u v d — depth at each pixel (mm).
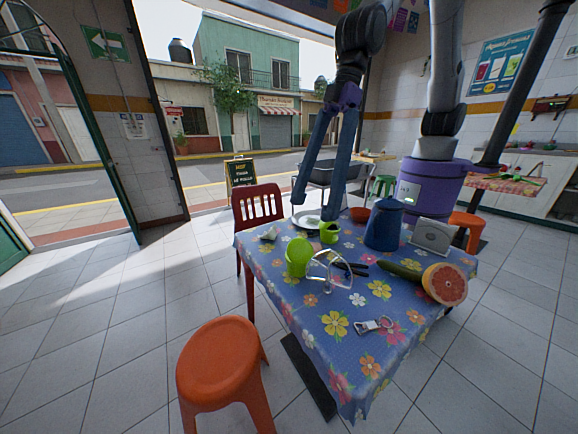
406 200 984
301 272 577
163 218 2506
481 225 1513
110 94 1862
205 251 1959
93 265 1773
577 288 1453
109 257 1883
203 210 2975
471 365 990
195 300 1392
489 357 1024
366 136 4257
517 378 936
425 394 884
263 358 997
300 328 441
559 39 2161
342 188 458
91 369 994
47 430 791
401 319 453
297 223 895
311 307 486
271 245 751
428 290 483
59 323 1236
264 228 882
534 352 1044
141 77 1944
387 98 3886
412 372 965
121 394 897
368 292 529
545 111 2293
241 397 584
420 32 3194
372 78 3759
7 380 954
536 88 2367
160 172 2311
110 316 1279
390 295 518
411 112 3583
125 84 1898
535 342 1092
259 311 1301
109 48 1746
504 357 1023
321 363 387
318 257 676
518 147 2590
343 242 764
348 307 485
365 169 3420
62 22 1574
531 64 621
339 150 438
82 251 1985
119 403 868
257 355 652
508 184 1516
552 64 2236
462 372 962
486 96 2735
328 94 416
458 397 873
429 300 502
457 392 890
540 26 592
